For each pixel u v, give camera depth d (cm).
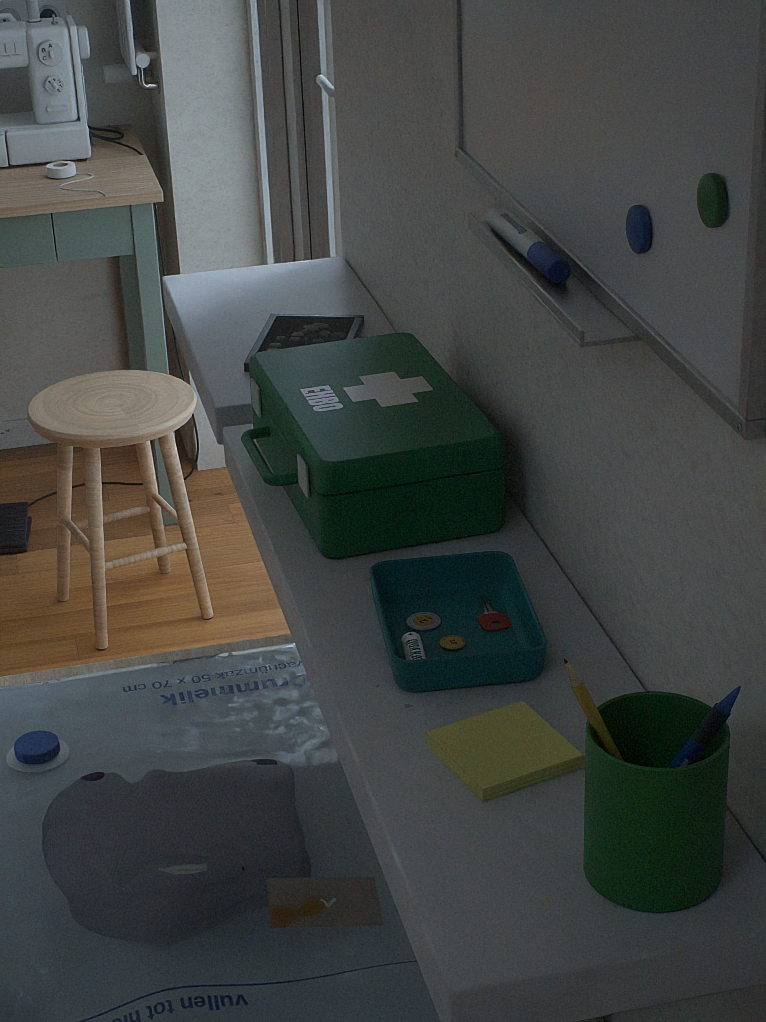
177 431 440.4
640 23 108.4
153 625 356.8
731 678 110.8
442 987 101.0
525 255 127.9
